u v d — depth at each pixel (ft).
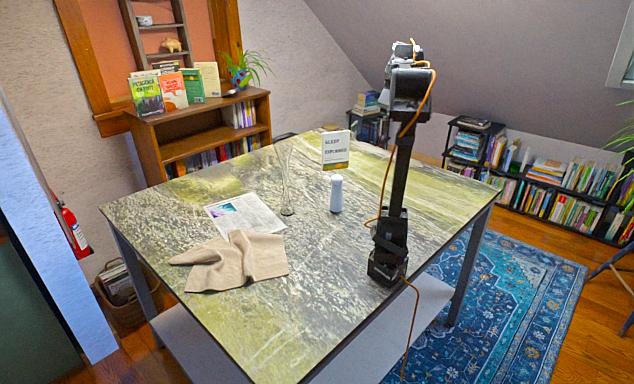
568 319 6.328
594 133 7.927
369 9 7.234
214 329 2.831
